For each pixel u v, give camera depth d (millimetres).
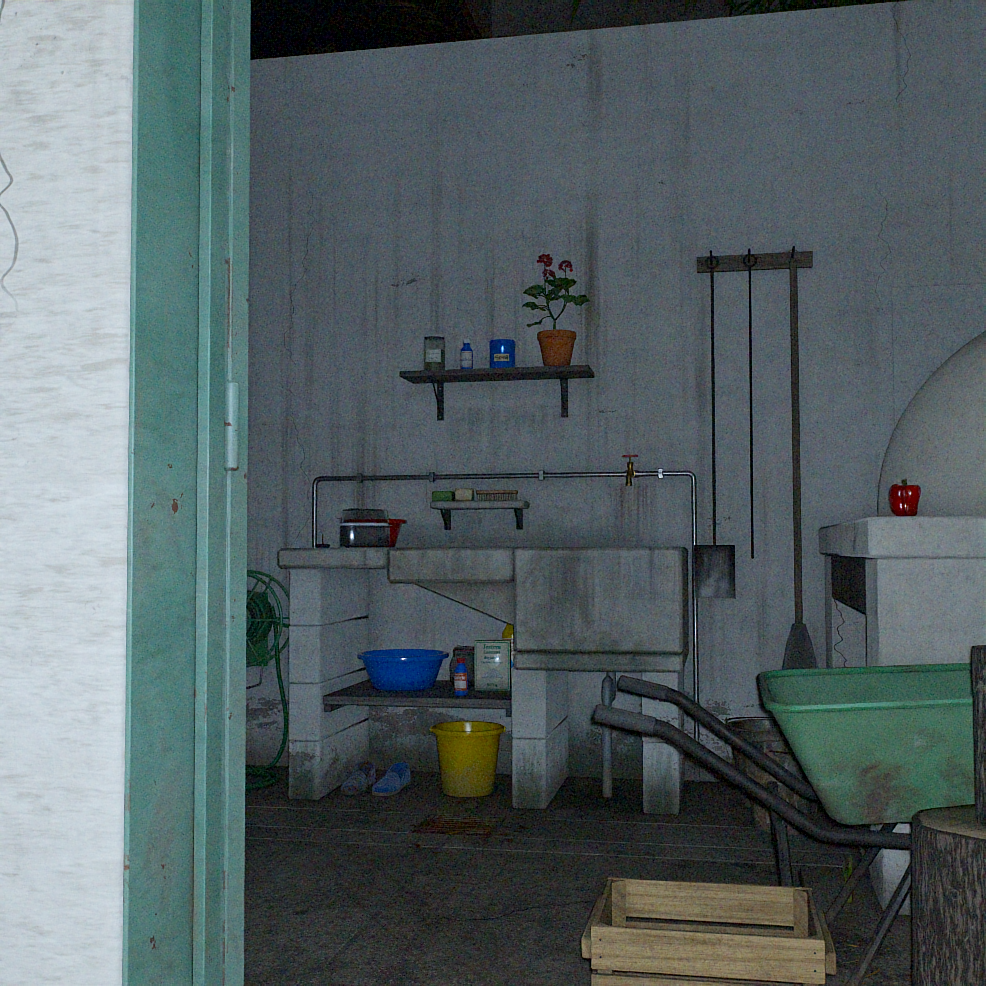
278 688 4729
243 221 1219
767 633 4361
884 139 4360
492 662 4229
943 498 3232
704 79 4502
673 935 1929
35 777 982
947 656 2772
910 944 2566
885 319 4331
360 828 3649
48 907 975
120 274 989
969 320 4268
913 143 4339
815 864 3216
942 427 3296
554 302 4579
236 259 1205
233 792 1181
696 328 4466
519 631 3886
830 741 2220
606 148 4565
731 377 4431
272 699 4732
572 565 3862
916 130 4339
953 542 2781
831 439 4348
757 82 4462
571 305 4565
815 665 4224
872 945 2251
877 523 2817
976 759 2010
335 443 4728
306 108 4821
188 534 1074
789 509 4365
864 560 3075
